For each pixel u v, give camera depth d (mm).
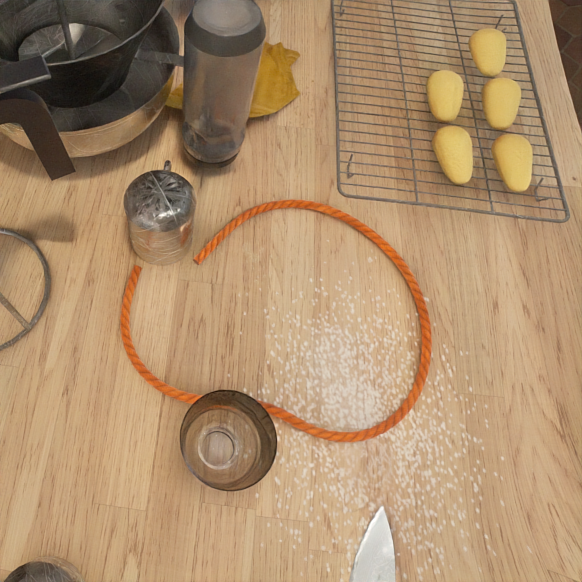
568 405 485
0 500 454
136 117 521
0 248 568
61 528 443
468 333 519
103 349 516
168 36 586
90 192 600
